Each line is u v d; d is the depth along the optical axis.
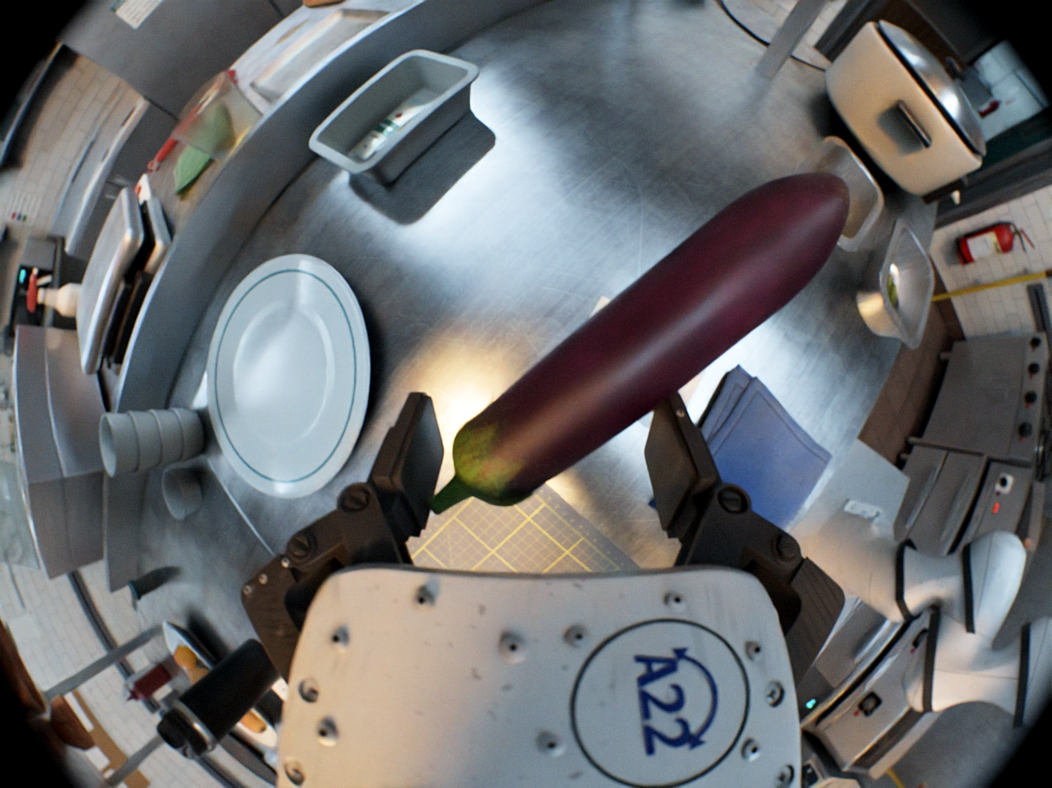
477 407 0.307
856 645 0.673
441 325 0.306
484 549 0.309
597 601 0.055
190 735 0.112
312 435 0.311
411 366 0.309
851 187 0.243
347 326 0.295
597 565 0.304
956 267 0.748
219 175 0.213
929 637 0.138
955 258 0.725
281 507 0.325
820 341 0.286
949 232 0.677
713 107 0.279
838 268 0.280
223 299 0.320
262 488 0.304
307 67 0.298
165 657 0.390
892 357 0.278
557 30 0.283
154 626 0.381
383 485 0.087
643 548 0.305
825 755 0.456
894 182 0.235
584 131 0.291
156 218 0.286
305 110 0.238
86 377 0.303
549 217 0.297
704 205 0.288
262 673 0.279
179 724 0.111
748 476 0.285
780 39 0.189
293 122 0.240
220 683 0.211
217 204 0.237
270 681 0.285
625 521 0.305
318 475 0.301
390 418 0.312
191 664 0.319
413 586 0.057
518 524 0.306
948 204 0.610
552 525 0.305
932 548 0.609
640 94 0.284
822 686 0.673
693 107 0.281
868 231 0.214
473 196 0.300
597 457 0.304
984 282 0.582
